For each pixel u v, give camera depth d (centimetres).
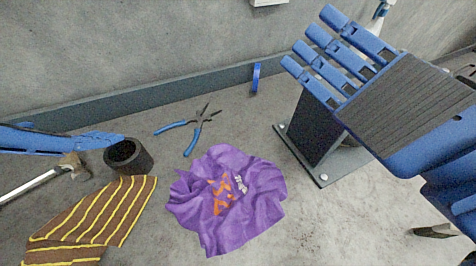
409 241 34.8
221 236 28.7
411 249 34.0
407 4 79.4
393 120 14.5
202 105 57.2
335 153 45.9
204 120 52.1
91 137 31.8
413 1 79.8
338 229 35.7
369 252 33.4
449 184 12.2
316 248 33.6
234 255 32.4
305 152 43.6
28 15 32.6
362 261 32.5
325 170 42.7
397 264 32.4
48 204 36.8
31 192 38.2
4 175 40.4
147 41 44.2
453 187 11.8
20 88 39.7
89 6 35.2
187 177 41.1
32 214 35.5
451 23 113.1
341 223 36.5
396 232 35.8
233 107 57.1
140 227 34.8
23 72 38.0
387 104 14.7
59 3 33.2
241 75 62.0
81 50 39.7
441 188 12.8
